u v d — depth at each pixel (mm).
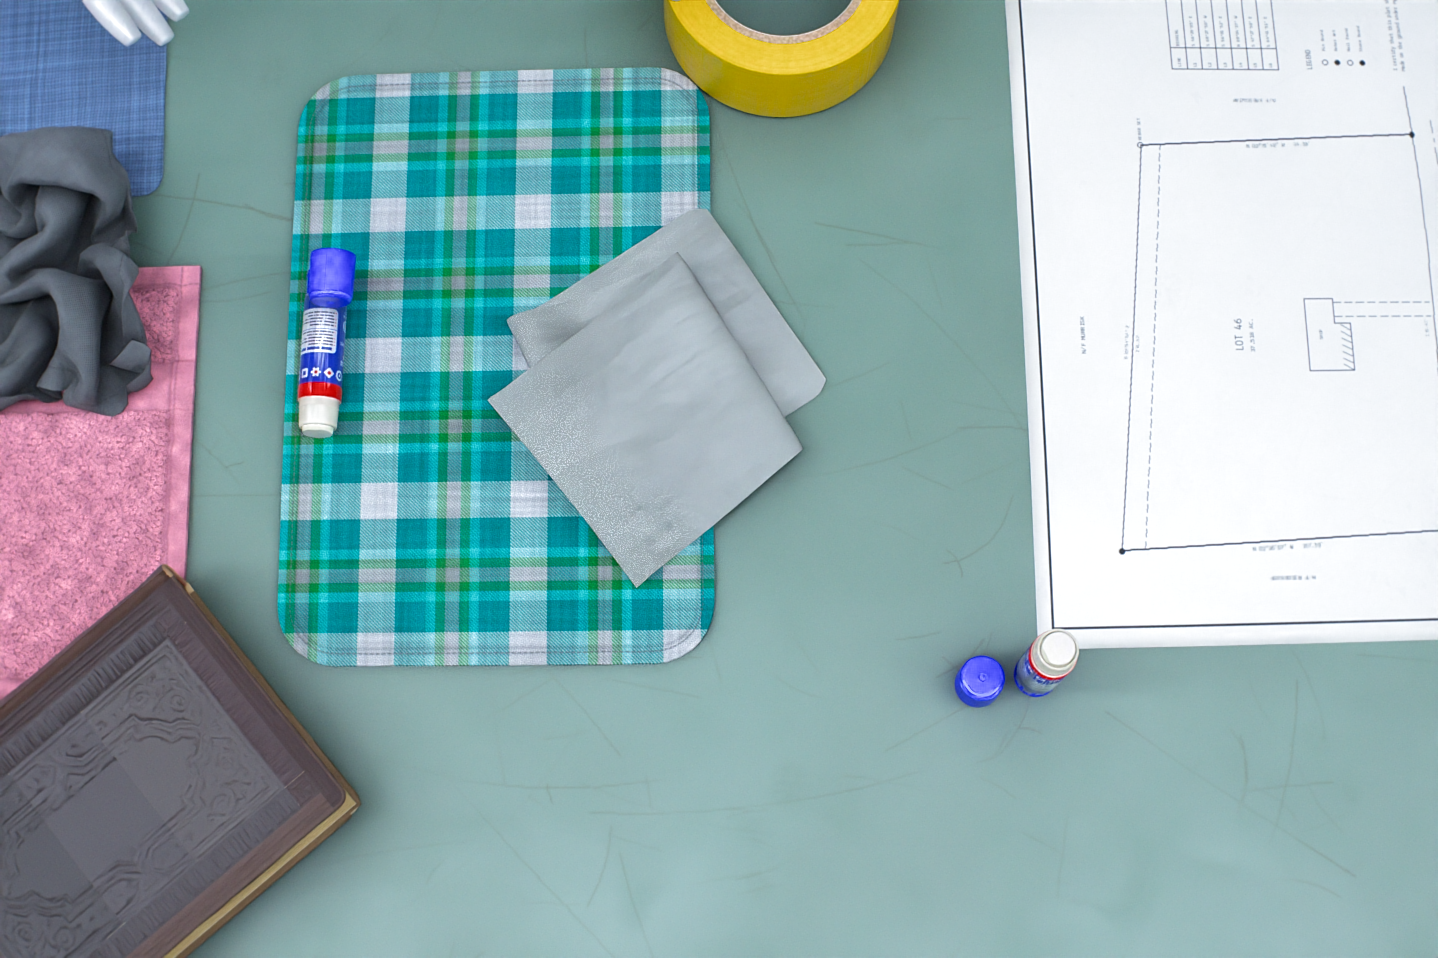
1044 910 974
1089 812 984
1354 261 1047
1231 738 992
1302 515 1016
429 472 1023
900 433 1029
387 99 1070
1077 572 1011
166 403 1032
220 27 1085
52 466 1025
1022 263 1048
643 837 984
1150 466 1023
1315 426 1027
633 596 1008
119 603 973
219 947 973
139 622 965
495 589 1009
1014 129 1065
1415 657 999
